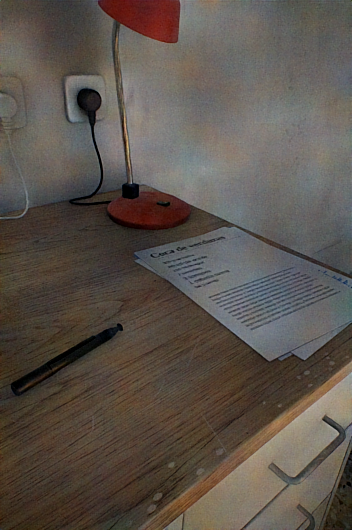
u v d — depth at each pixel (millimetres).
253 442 378
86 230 736
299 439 528
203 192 1136
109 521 307
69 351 439
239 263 652
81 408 395
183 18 886
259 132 1188
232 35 989
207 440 371
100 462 348
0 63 697
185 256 663
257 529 564
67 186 864
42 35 722
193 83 970
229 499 451
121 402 403
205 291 576
